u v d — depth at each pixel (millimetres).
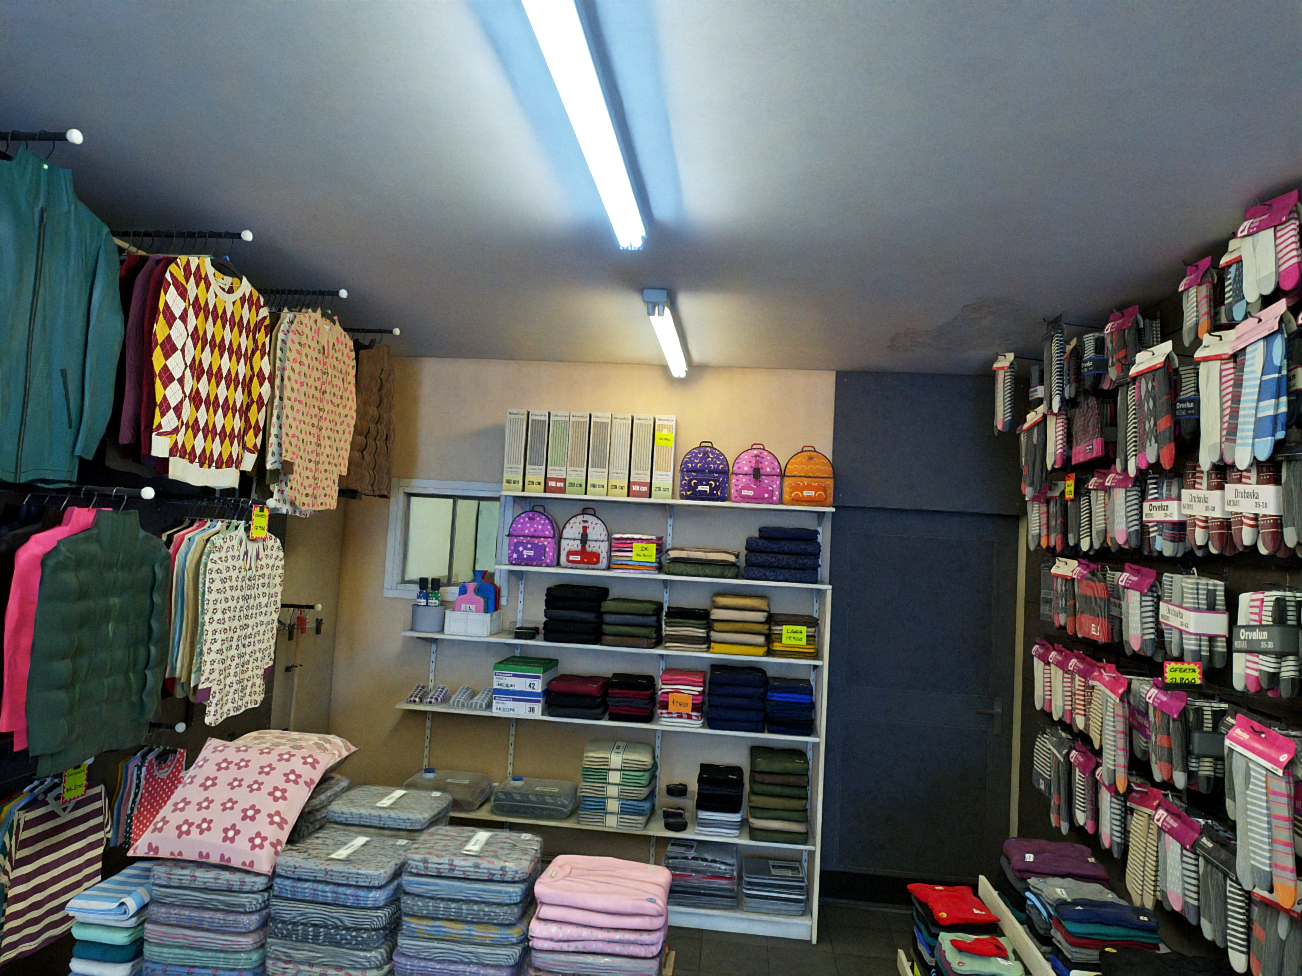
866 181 2121
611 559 4507
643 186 2227
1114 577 2983
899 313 3293
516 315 3654
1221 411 2217
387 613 4619
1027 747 4118
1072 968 2400
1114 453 3066
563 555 4288
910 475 4357
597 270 2964
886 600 4462
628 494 4280
